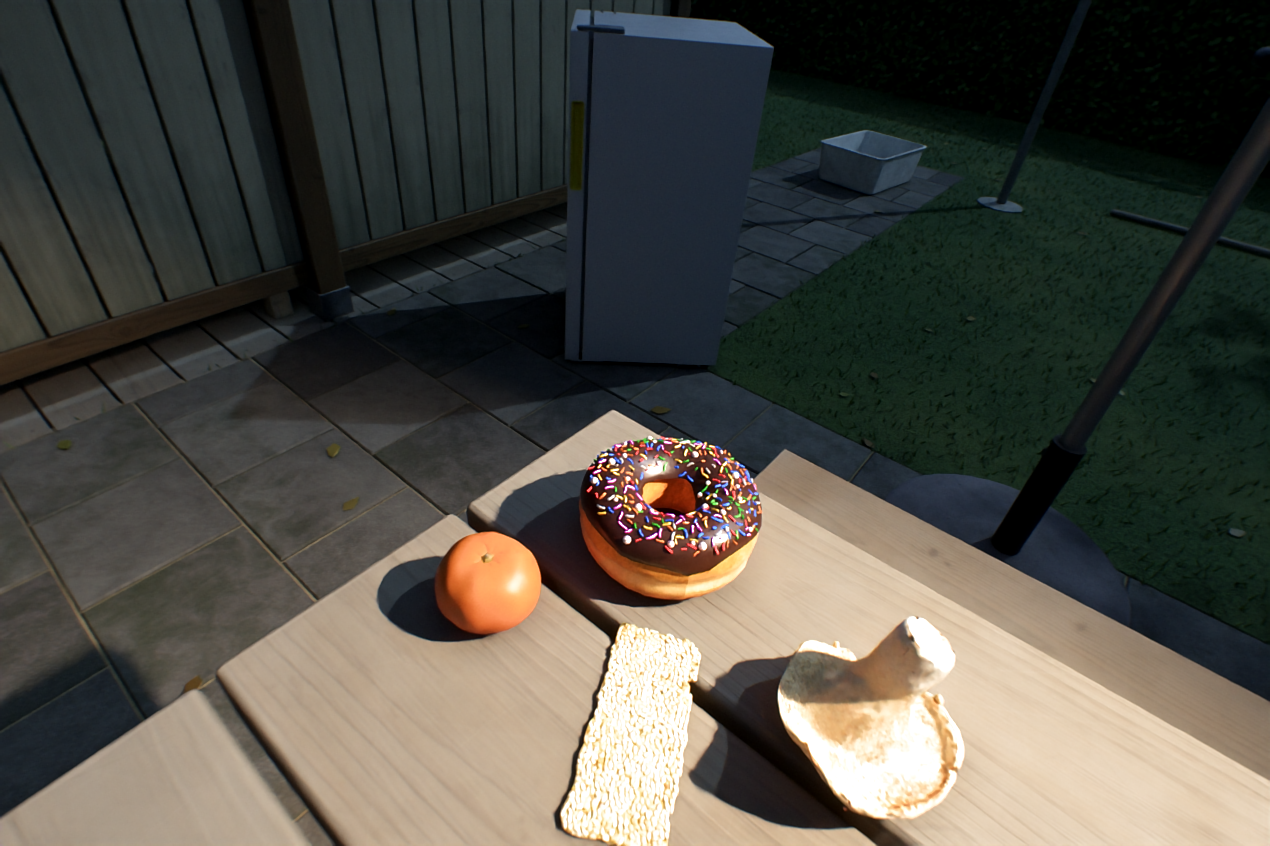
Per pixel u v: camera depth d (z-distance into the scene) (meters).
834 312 2.275
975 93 5.633
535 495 0.399
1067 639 0.703
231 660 0.297
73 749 0.934
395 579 0.340
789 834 0.257
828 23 6.144
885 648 0.269
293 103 1.608
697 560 0.319
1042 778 0.283
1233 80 4.553
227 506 1.344
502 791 0.262
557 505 0.393
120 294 1.521
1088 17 4.978
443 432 1.582
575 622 0.328
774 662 0.319
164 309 1.606
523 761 0.272
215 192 1.588
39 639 1.067
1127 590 1.352
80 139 1.335
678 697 0.298
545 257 2.451
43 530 1.245
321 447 1.503
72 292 1.442
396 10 1.740
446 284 2.213
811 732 0.271
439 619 0.323
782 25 6.430
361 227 1.949
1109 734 0.302
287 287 1.839
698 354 1.871
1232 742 0.619
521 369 1.831
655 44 1.373
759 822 0.260
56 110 1.284
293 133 1.641
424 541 0.362
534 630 0.323
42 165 1.306
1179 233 3.330
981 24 5.402
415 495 1.407
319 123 1.714
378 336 1.916
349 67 1.710
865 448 1.667
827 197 3.326
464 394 1.715
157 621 1.114
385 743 0.273
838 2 6.022
